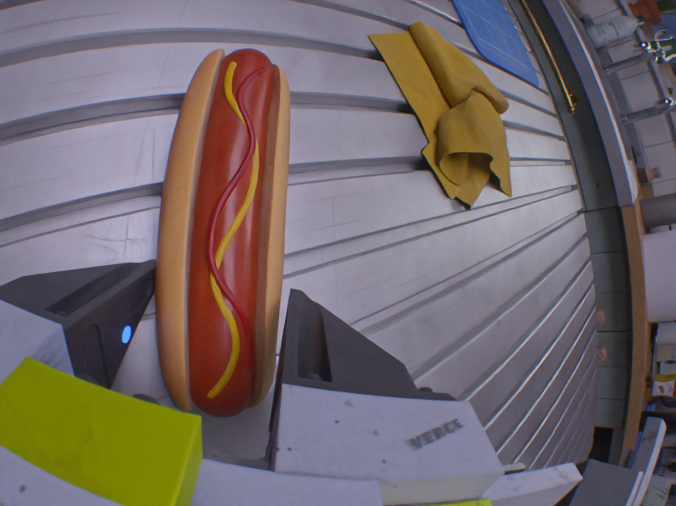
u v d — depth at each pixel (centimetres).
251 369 10.5
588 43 66.4
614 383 55.1
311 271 15.4
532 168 32.3
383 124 19.2
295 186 15.4
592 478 6.8
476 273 24.3
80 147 10.0
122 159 11.1
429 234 20.4
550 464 31.8
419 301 20.9
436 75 22.6
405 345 18.2
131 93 11.3
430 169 23.0
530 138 33.6
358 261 17.0
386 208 18.4
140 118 11.5
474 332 23.2
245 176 10.8
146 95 11.7
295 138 15.6
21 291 5.9
